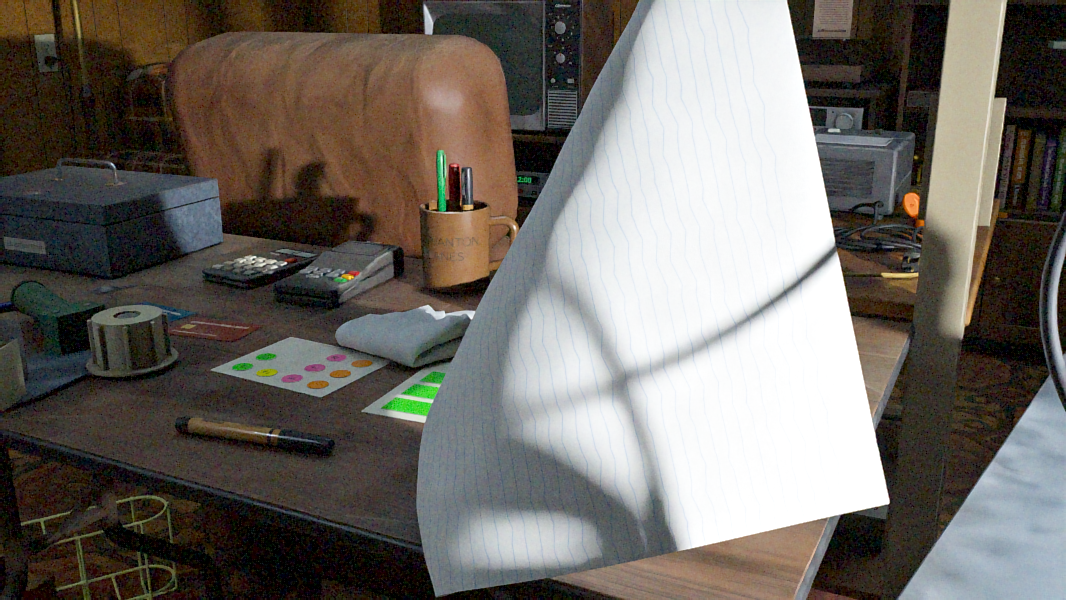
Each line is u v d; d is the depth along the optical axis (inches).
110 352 34.76
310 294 43.02
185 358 36.88
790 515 20.97
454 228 43.68
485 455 21.70
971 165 41.22
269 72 55.05
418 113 51.21
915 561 46.75
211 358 36.87
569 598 22.58
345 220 56.71
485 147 53.65
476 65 52.73
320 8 164.79
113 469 28.84
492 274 47.95
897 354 37.09
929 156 43.77
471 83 51.90
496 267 45.36
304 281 43.79
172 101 58.72
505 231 57.82
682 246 20.98
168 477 27.93
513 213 57.88
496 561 21.11
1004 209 116.26
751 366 20.98
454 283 44.46
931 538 46.11
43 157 125.14
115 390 33.89
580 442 21.13
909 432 45.29
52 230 47.88
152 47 138.18
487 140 53.75
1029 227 113.95
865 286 48.61
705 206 20.93
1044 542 24.78
